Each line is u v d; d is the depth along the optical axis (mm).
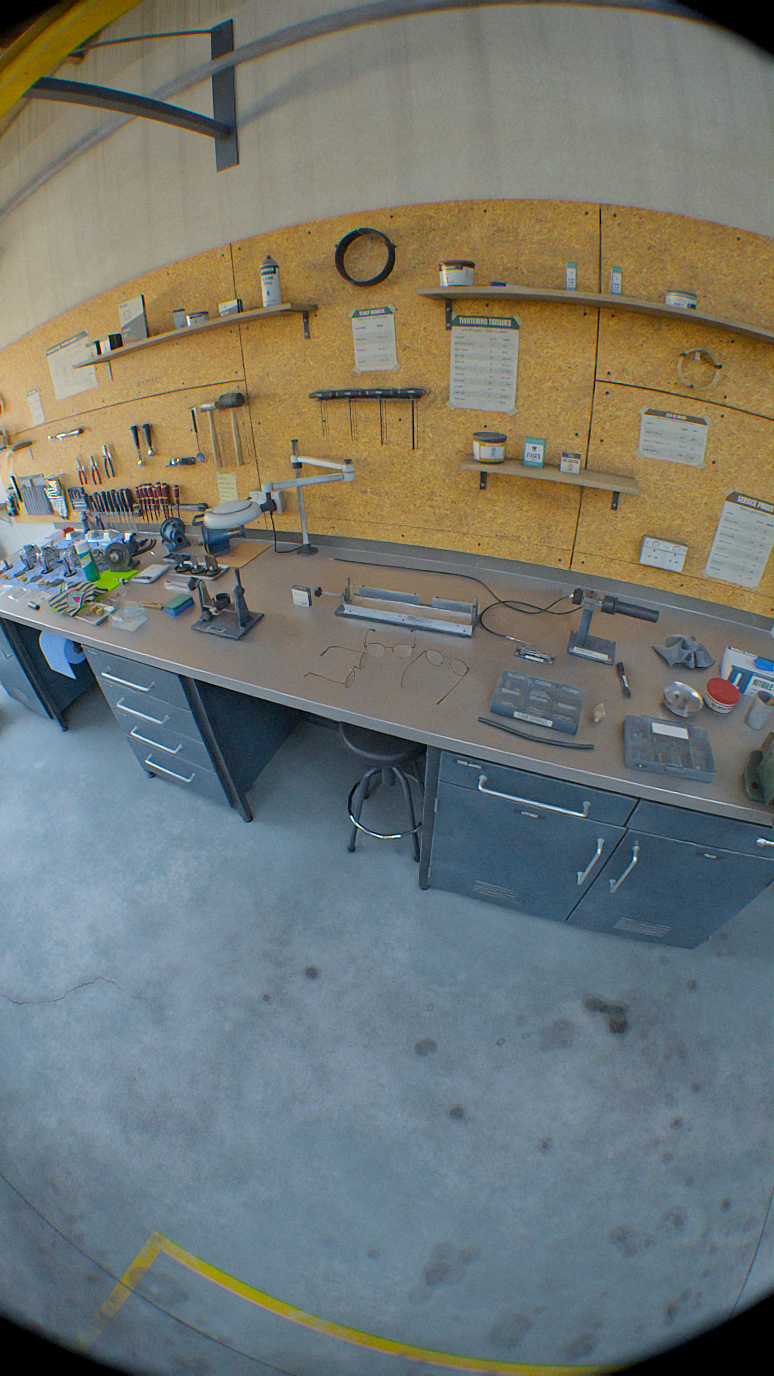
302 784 2054
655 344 951
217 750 1611
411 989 1329
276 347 1401
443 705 1092
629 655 1204
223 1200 760
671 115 477
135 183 1089
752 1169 579
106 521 2315
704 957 1238
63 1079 997
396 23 490
